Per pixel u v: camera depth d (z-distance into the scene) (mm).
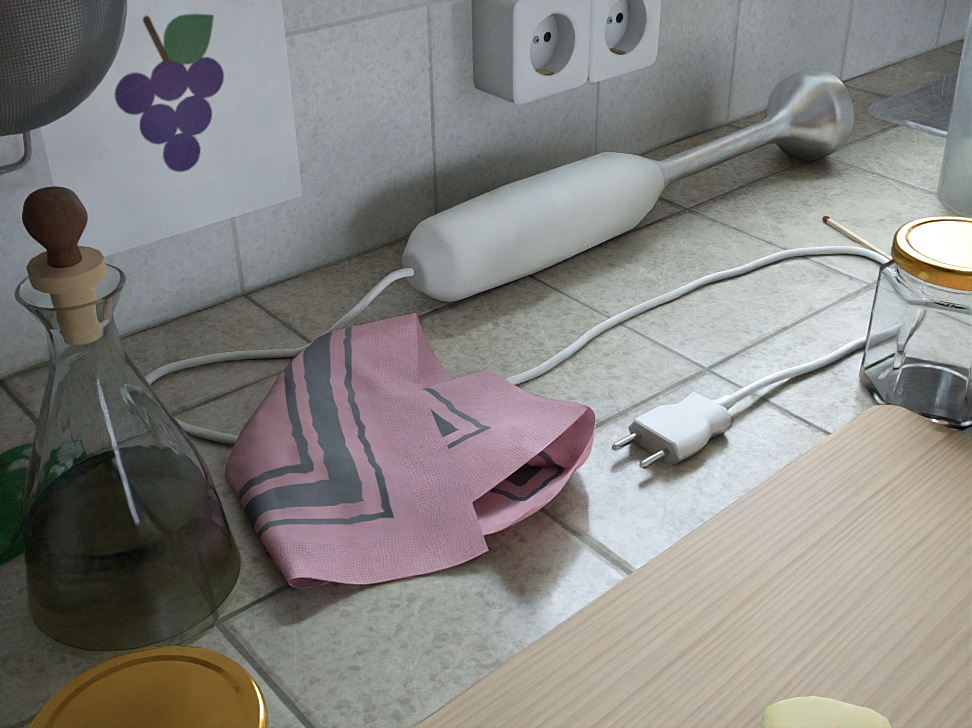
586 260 754
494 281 699
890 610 457
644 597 464
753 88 965
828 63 1019
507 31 725
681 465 567
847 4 1001
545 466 561
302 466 539
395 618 481
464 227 681
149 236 662
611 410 608
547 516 535
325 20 679
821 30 993
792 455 573
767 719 376
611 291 718
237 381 636
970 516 505
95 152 622
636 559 510
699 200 832
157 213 660
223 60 648
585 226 726
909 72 1064
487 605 487
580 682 427
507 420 580
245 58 656
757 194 840
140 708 330
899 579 472
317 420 568
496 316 694
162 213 662
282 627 477
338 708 441
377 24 703
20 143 595
